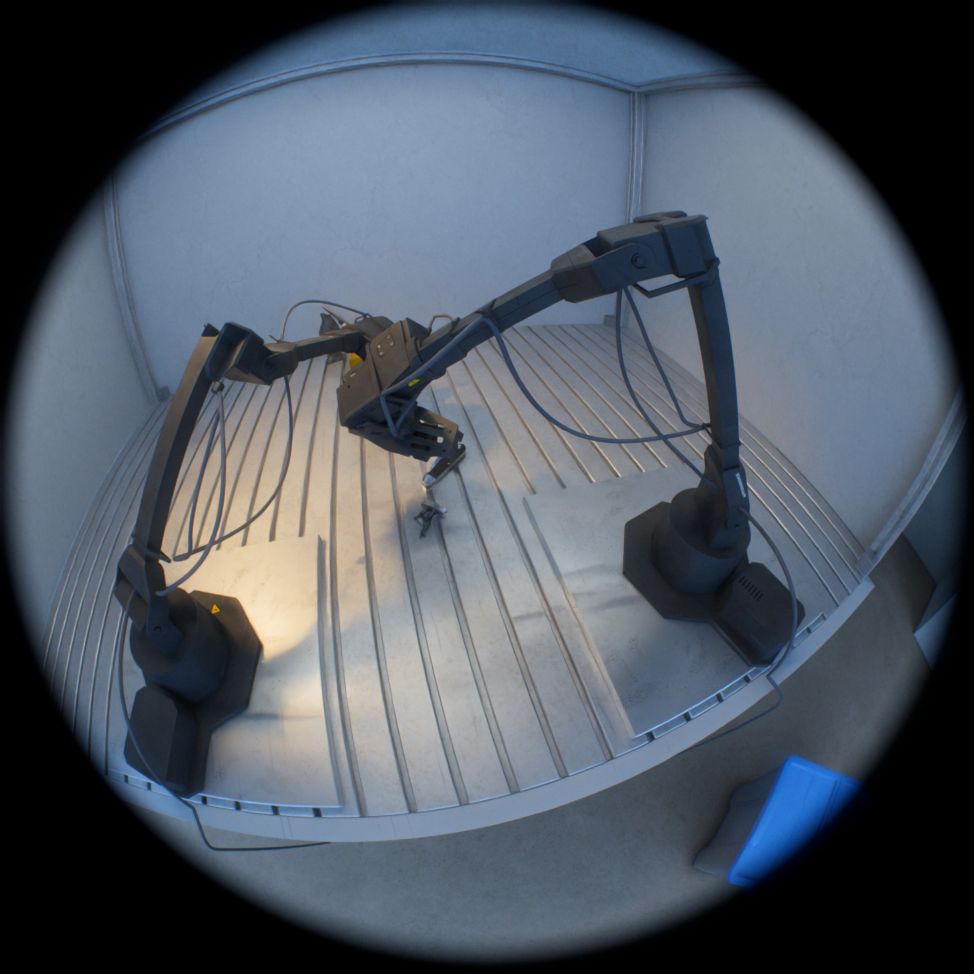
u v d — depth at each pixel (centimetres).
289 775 26.8
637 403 40.8
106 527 51.2
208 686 30.9
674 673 36.5
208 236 69.2
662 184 80.1
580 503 57.3
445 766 30.9
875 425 42.8
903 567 127.0
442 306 107.3
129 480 62.5
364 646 41.2
